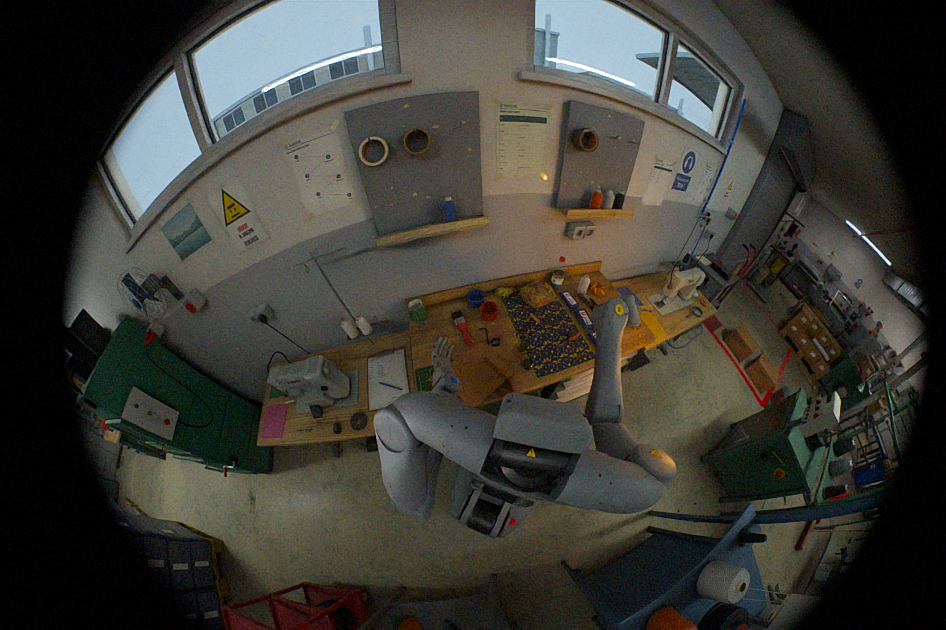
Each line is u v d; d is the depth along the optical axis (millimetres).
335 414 819
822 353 1113
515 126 582
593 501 229
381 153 512
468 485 951
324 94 298
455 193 705
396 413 322
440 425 302
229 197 354
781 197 1187
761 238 1819
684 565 397
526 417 242
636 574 525
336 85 321
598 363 571
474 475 485
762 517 255
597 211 830
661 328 1139
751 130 563
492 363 873
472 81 429
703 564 259
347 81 326
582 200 865
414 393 355
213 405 719
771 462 548
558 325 1014
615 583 530
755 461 670
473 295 1132
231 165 290
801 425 394
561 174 748
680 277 1047
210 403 696
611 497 226
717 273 1410
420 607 503
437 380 696
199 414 572
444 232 726
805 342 1419
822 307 1448
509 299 1126
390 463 317
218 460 586
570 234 1003
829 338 1040
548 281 1222
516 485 261
